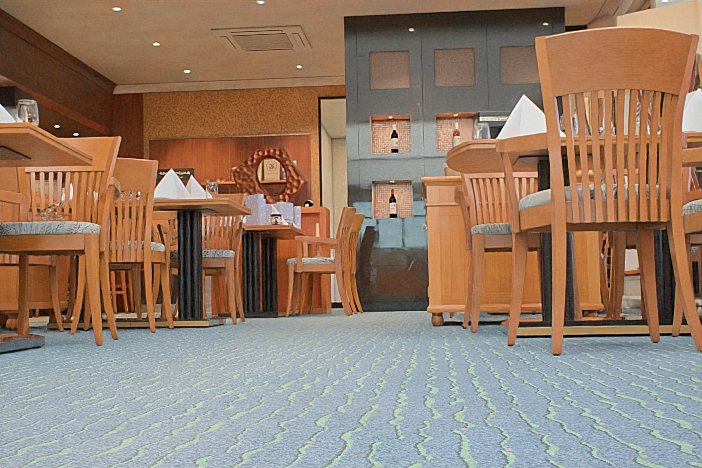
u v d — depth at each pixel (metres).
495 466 0.990
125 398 1.733
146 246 5.030
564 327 3.619
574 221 2.728
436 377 2.042
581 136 2.727
